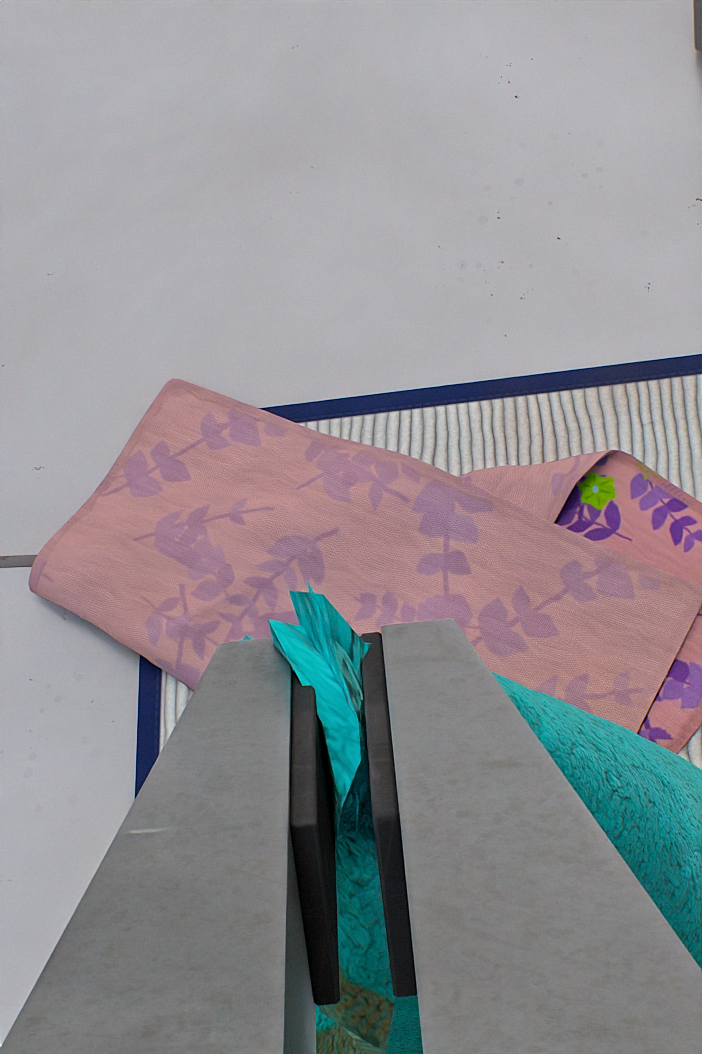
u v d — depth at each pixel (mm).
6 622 545
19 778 521
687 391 528
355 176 592
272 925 114
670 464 518
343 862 151
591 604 502
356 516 523
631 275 552
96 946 114
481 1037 100
